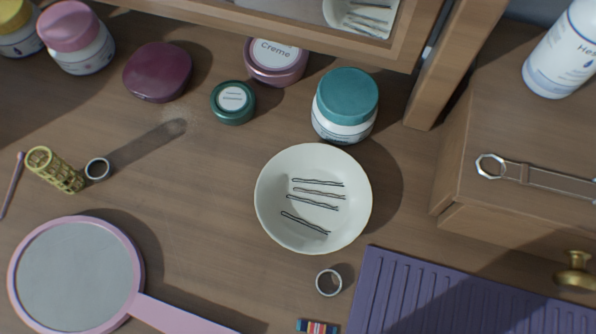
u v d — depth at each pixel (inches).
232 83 16.82
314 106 15.97
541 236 12.70
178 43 18.54
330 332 13.67
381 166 16.21
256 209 14.57
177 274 14.50
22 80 17.71
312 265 14.66
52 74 17.84
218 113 16.25
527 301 14.05
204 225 15.21
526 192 11.84
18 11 16.57
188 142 16.56
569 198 11.77
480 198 11.76
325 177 15.84
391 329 13.72
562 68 11.78
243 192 15.74
